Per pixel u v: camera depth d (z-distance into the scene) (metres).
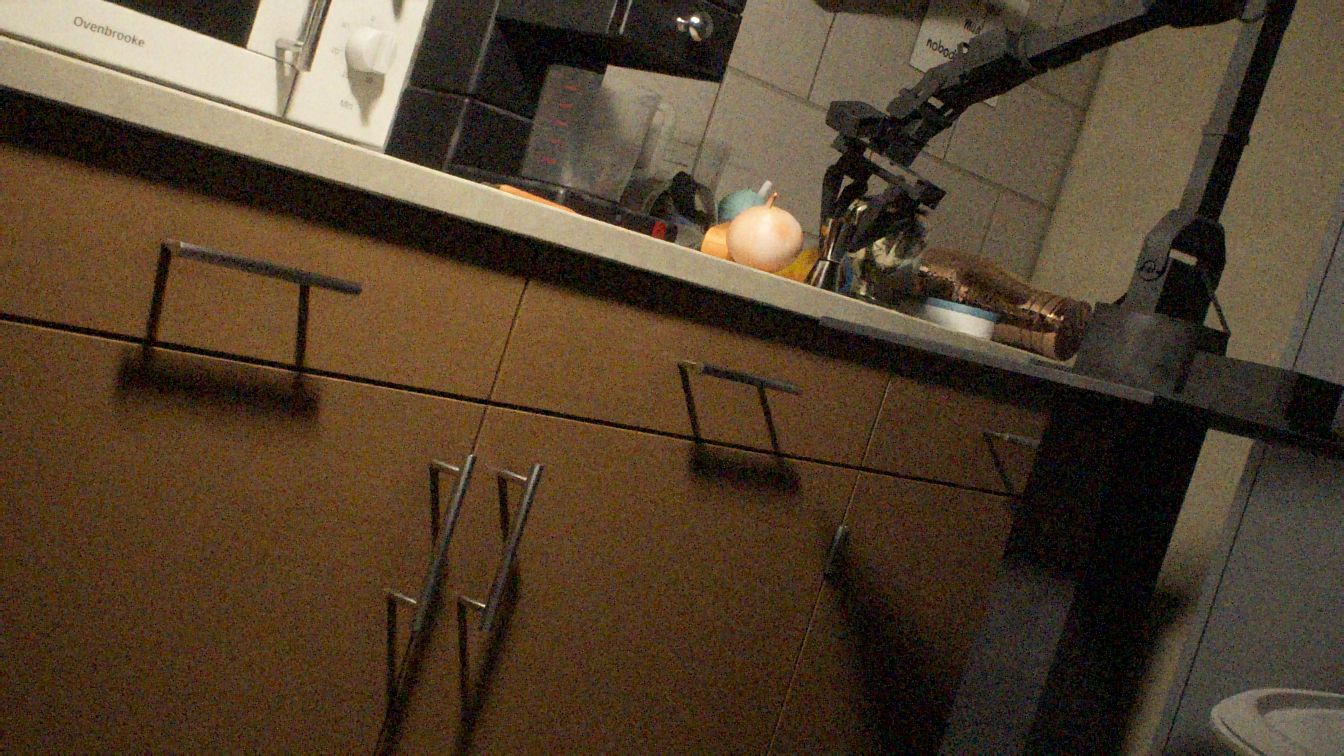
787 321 1.929
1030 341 2.357
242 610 1.494
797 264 2.317
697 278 1.774
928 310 2.237
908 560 2.234
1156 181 3.362
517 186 1.967
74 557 1.364
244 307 1.416
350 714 1.614
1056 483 1.761
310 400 1.487
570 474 1.742
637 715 1.918
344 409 1.516
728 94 2.705
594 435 1.752
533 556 1.734
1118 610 1.748
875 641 2.227
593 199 1.967
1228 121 1.743
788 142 2.837
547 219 1.604
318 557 1.538
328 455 1.517
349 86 1.619
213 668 1.488
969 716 1.781
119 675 1.422
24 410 1.302
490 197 1.548
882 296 2.331
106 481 1.367
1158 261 1.728
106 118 1.271
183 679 1.469
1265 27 1.743
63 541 1.354
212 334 1.401
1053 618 1.725
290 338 1.456
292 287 1.444
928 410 2.178
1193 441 1.754
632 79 2.548
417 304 1.544
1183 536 3.226
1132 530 1.736
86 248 1.304
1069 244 3.444
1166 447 1.737
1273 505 2.682
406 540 1.607
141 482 1.390
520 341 1.646
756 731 2.089
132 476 1.382
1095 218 3.421
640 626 1.882
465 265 1.572
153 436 1.387
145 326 1.356
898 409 2.130
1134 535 1.739
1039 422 2.381
